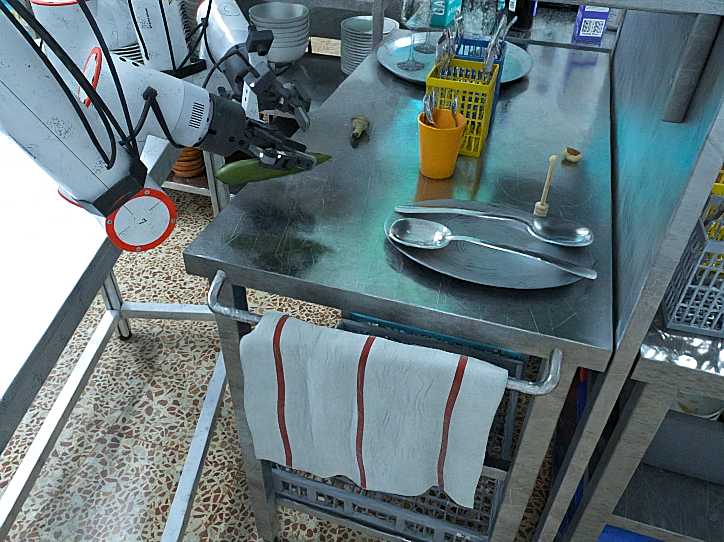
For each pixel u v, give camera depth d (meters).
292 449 0.940
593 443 0.807
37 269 0.804
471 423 0.763
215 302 0.817
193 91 0.736
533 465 0.884
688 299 0.776
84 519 1.424
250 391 0.867
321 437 0.883
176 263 2.207
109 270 0.881
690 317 0.743
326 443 0.889
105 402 1.698
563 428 1.474
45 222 0.892
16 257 0.824
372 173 1.022
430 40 1.566
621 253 0.831
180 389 1.740
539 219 0.860
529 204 0.952
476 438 0.782
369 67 1.425
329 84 2.094
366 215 0.919
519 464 0.893
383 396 0.796
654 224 0.672
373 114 1.214
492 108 1.147
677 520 0.934
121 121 0.693
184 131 0.737
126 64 0.686
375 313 0.789
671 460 0.977
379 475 0.901
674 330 0.729
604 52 1.574
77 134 0.574
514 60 1.463
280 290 0.821
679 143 0.638
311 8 2.307
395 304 0.768
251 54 0.910
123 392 1.727
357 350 0.753
